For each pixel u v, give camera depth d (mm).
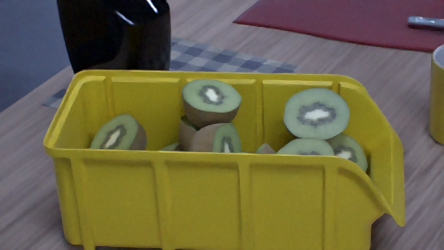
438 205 1080
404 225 981
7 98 2737
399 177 1033
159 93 1086
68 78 1323
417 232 1045
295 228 994
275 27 1414
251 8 1463
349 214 979
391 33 1386
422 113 1227
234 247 1013
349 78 1061
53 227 1071
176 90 1082
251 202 979
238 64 1336
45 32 3039
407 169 1135
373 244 1032
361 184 959
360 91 1063
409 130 1198
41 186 1131
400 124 1209
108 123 1102
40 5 3187
